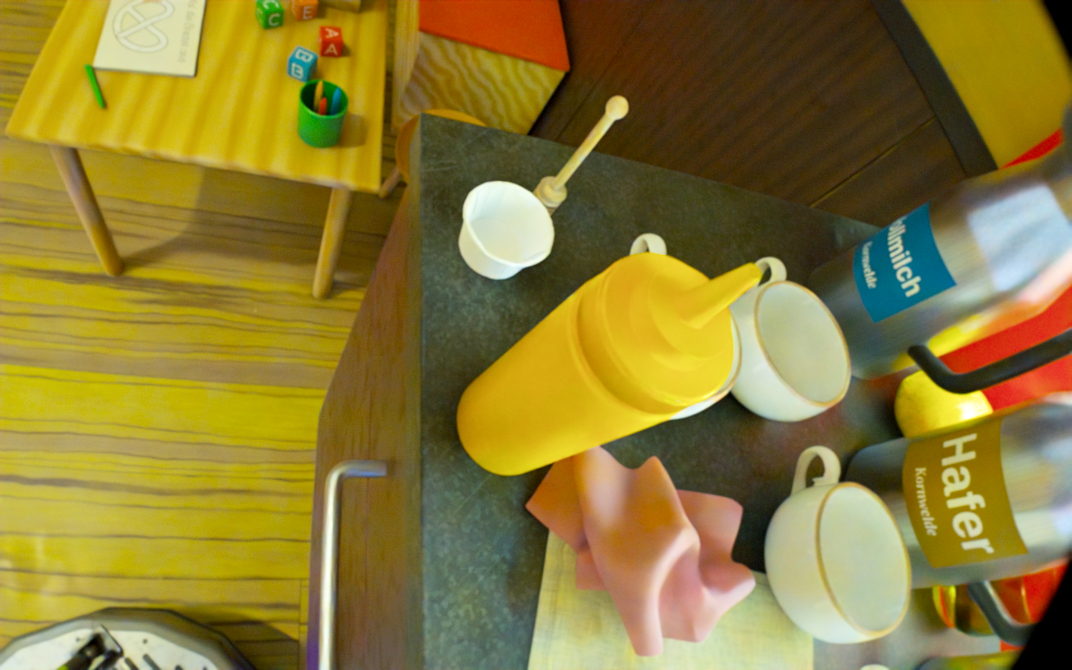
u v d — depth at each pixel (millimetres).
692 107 938
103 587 912
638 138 1086
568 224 409
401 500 341
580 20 1377
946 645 380
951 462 325
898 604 310
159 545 976
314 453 1148
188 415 1088
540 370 218
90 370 1050
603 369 185
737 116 834
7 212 1103
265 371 1180
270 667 959
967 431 330
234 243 1271
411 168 413
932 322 377
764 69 786
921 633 375
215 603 971
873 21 616
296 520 1083
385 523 379
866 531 351
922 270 371
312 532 948
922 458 348
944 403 405
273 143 836
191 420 1086
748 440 387
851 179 640
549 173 424
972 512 302
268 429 1134
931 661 357
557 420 221
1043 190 303
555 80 1414
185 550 989
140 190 1237
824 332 397
